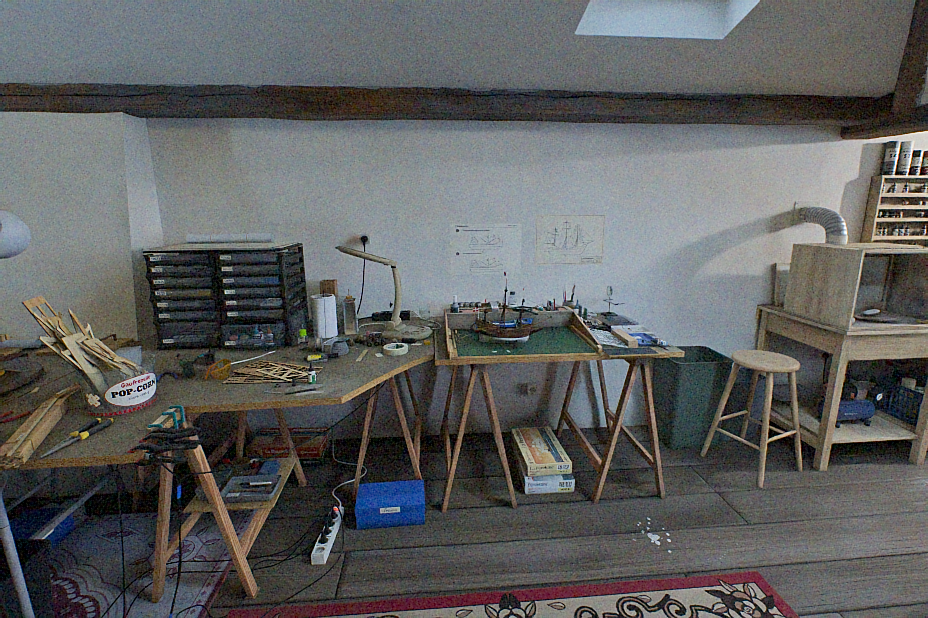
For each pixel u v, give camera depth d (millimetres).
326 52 1956
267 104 2206
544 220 2659
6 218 1305
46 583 1484
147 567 1816
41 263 2198
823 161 2727
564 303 2642
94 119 2172
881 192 2723
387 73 2126
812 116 2450
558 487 2290
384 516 2042
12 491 2263
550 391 2901
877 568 1798
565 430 2948
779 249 2826
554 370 2872
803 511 2143
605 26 1887
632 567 1819
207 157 2431
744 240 2793
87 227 2205
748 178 2710
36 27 1738
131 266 2235
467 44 1931
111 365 1443
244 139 2428
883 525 2042
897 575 1762
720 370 2594
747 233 2785
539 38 1904
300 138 2450
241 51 1930
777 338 2959
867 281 2566
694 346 2876
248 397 1555
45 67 1991
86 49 1880
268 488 2007
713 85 2306
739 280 2848
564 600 1659
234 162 2448
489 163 2564
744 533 2003
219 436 2778
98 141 2181
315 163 2485
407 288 2678
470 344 2104
